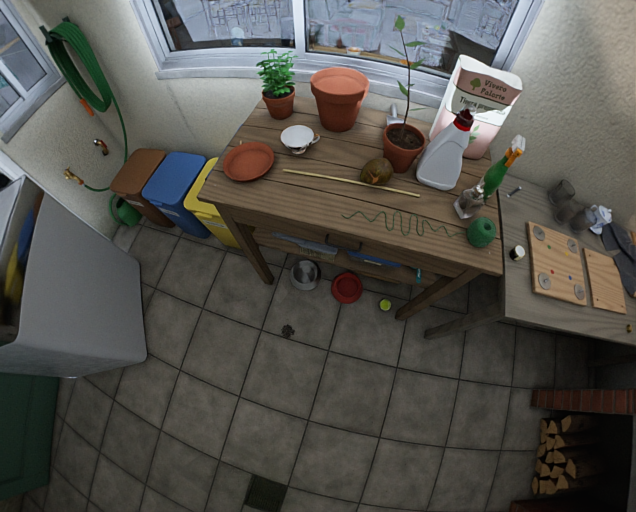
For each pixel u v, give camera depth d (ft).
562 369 3.946
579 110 1.766
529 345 4.260
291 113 2.746
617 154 1.864
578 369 3.887
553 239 2.410
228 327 4.606
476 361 4.222
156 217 5.026
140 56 2.705
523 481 3.034
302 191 2.275
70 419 3.530
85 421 3.568
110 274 3.892
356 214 2.167
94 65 2.631
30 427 2.800
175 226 5.575
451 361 4.258
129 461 3.335
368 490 3.306
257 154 2.465
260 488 3.329
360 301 4.814
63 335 2.381
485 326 4.505
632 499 1.121
